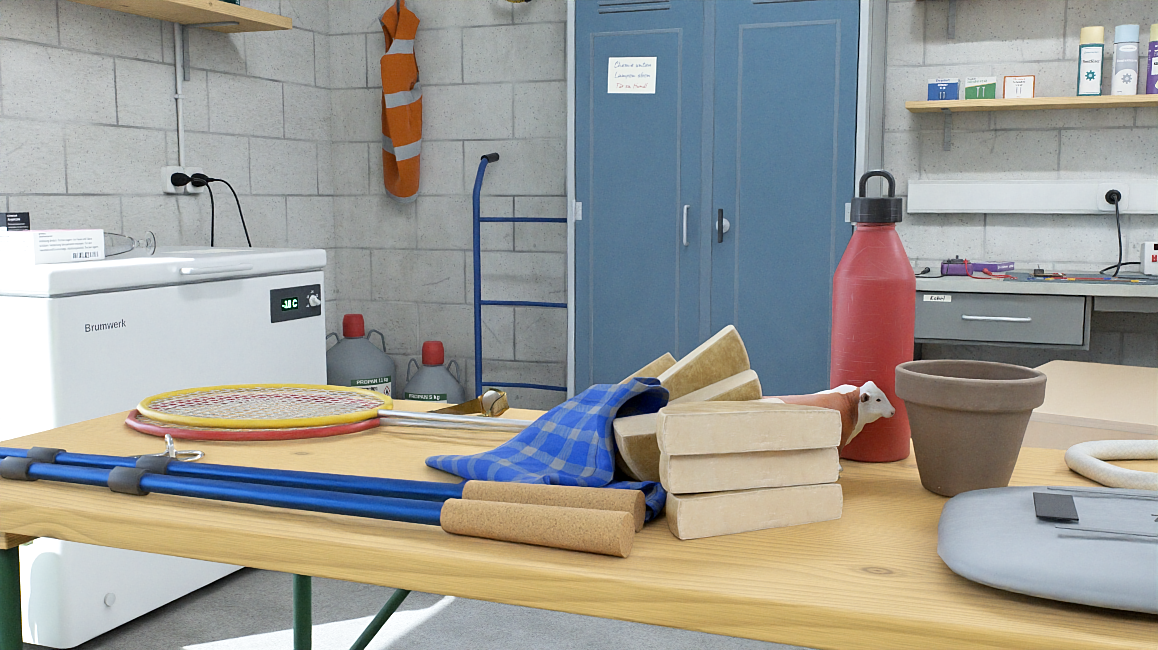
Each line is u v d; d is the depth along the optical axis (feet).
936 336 9.966
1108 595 2.082
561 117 13.076
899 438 3.345
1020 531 2.333
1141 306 9.417
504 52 13.247
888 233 3.316
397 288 14.114
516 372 13.641
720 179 10.976
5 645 3.143
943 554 2.319
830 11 10.432
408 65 13.449
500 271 13.573
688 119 11.027
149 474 2.976
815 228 10.695
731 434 2.626
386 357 13.716
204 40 11.977
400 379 14.241
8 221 8.632
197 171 11.861
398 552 2.523
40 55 10.020
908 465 3.315
